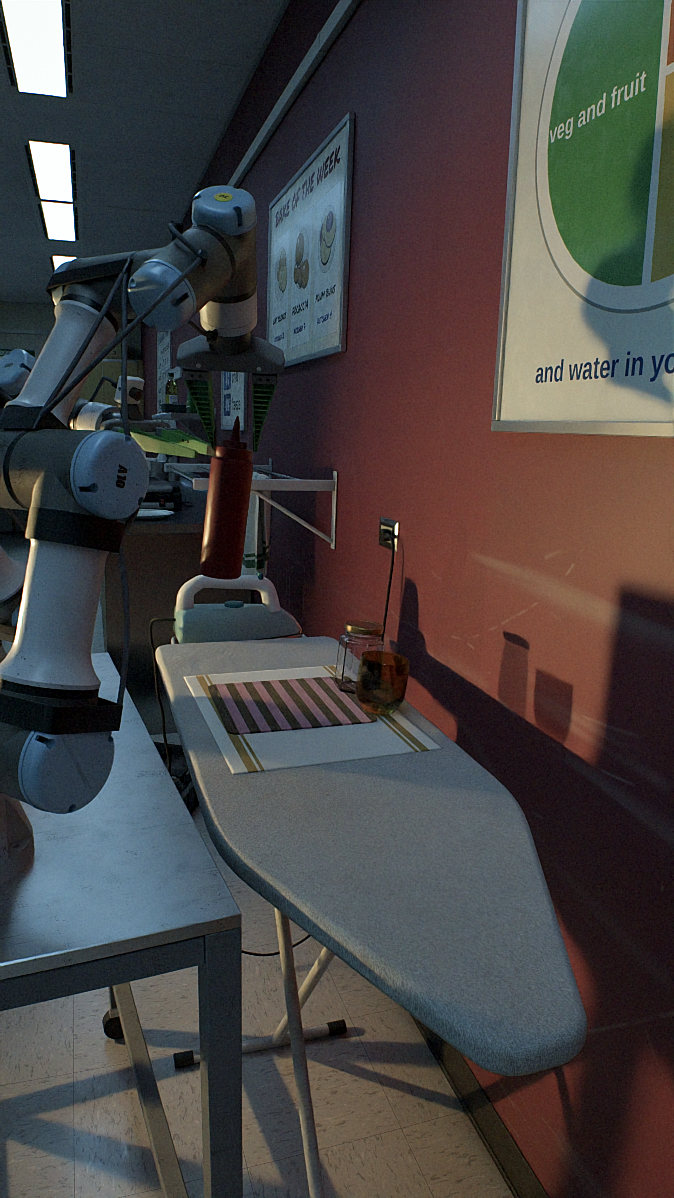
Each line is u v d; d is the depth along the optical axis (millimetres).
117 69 2925
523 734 1229
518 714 1242
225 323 794
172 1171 1096
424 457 1556
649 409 906
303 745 1050
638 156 897
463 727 1432
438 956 629
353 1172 1314
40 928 640
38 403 685
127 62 2864
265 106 2773
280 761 996
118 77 2997
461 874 752
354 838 813
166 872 734
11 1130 1359
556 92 1046
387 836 820
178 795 891
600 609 1030
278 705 1190
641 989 964
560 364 1076
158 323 693
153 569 3088
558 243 1065
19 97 3187
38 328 9054
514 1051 533
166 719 3246
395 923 671
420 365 1557
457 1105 1465
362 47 1796
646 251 895
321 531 2267
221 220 703
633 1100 979
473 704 1391
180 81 3031
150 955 650
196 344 849
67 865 737
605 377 982
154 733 3243
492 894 719
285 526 2681
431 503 1532
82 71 2942
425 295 1520
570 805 1110
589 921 1070
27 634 619
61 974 619
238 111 3256
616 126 931
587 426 1013
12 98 3196
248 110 3059
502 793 928
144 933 642
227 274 719
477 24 1267
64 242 5887
